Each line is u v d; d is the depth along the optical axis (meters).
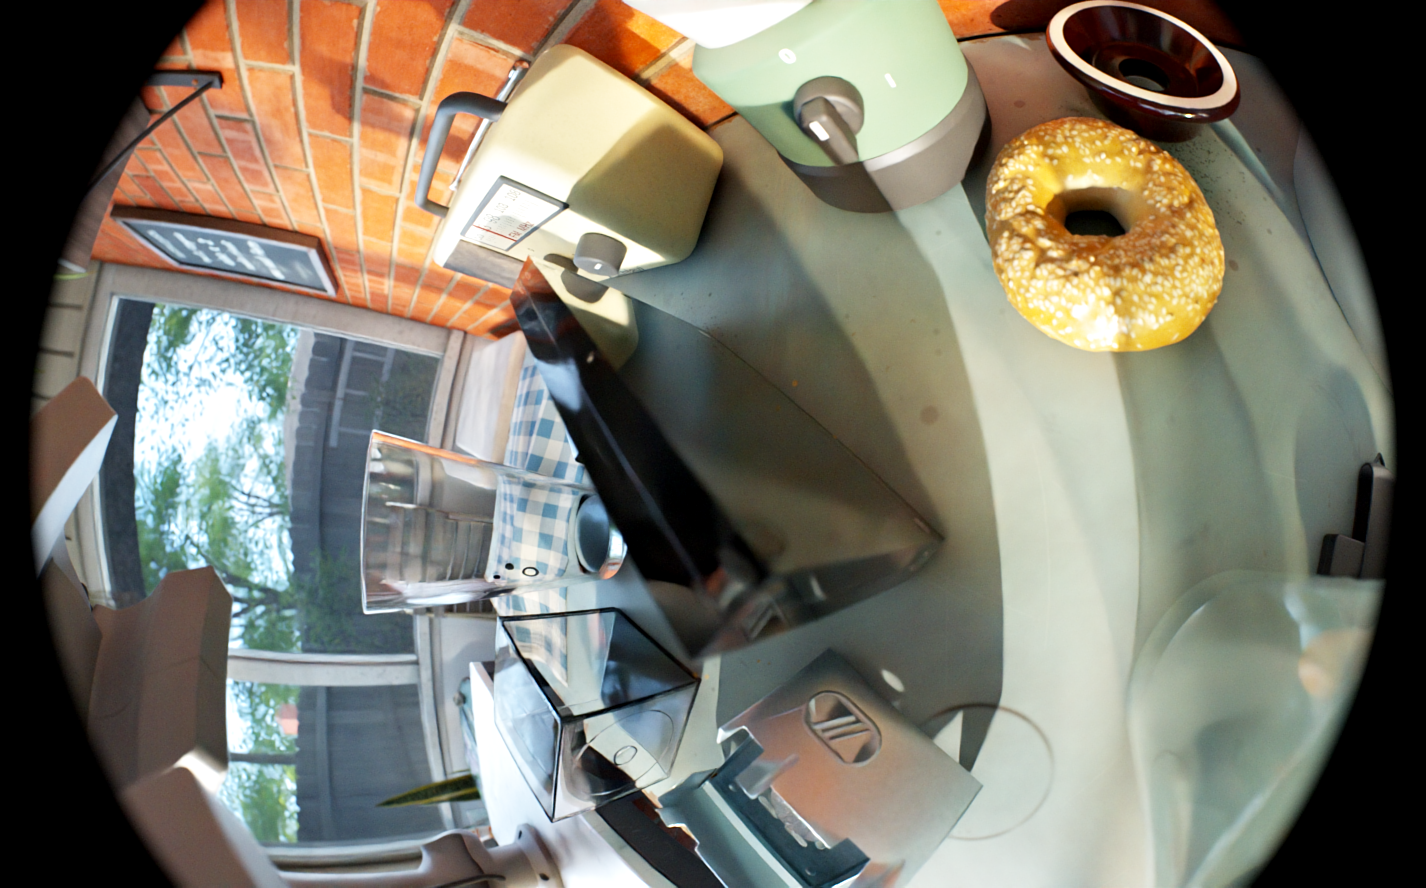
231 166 0.160
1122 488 0.079
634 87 0.150
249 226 0.302
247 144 0.143
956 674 0.107
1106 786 0.059
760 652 0.162
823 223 0.164
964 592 0.111
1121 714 0.065
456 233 0.209
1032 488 0.100
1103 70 0.053
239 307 0.595
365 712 1.034
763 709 0.114
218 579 0.053
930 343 0.128
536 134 0.129
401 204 0.366
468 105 0.122
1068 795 0.067
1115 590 0.076
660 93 0.210
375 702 1.070
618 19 0.141
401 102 0.186
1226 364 0.051
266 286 0.645
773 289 0.181
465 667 1.328
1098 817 0.056
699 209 0.201
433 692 1.220
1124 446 0.079
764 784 0.094
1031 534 0.098
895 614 0.126
